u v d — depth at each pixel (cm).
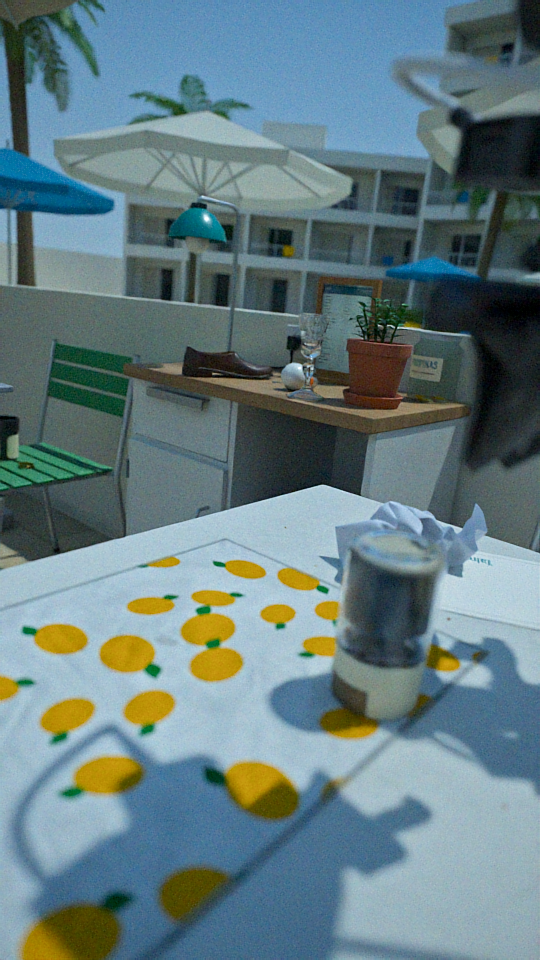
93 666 40.7
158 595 51.1
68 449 263.0
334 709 38.7
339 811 31.0
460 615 52.9
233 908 25.4
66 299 246.8
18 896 24.9
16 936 23.3
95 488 253.9
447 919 25.8
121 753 33.3
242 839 28.6
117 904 25.0
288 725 36.8
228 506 142.5
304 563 60.5
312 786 32.3
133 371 153.2
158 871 26.6
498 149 25.8
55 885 25.5
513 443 26.6
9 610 46.5
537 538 114.6
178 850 27.7
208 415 141.9
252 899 25.9
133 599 50.0
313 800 31.3
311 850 28.6
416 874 27.8
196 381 138.7
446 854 29.0
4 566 217.4
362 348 118.4
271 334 180.1
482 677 43.9
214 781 32.0
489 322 22.0
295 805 30.9
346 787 32.6
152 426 156.0
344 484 169.3
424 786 33.1
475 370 26.7
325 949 24.1
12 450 188.2
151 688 39.0
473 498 147.1
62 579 52.5
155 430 155.5
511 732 38.2
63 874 26.0
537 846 29.9
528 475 137.7
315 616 50.1
